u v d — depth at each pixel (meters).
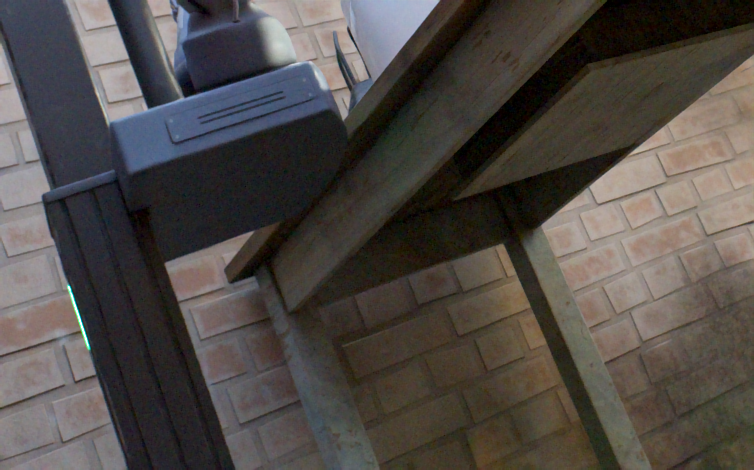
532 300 2.809
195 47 1.704
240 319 2.587
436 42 1.818
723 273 3.216
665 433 2.914
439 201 2.727
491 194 2.856
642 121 2.330
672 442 2.911
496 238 2.807
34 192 2.521
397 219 2.705
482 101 1.821
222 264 2.628
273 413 2.530
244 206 1.905
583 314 2.968
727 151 3.428
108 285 1.662
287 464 2.493
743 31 2.055
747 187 3.402
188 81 2.050
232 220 1.943
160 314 1.664
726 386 3.057
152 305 1.666
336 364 2.478
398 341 2.722
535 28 1.690
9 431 2.299
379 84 1.946
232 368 2.533
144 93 1.857
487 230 2.806
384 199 2.101
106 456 2.351
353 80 2.660
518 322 2.881
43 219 2.504
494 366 2.797
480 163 2.188
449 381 2.733
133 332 1.645
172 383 1.632
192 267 2.593
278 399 2.544
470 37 1.817
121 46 2.756
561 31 1.647
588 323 2.963
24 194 2.511
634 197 3.206
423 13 2.053
